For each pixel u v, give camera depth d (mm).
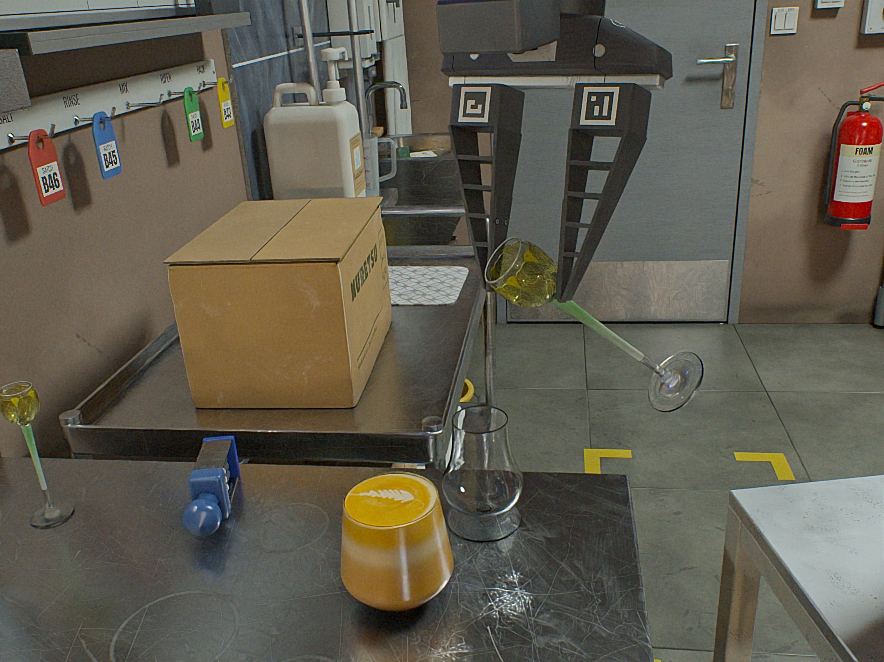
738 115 2967
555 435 2553
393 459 923
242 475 832
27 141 982
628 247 3221
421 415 989
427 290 1393
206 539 736
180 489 814
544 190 3178
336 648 603
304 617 636
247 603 654
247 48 1665
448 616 627
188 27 1211
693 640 1734
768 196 3064
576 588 648
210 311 981
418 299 1355
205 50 1492
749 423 2551
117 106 1179
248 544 725
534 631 607
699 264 3206
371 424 976
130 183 1234
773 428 2514
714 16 2849
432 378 1082
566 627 609
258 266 952
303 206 1177
